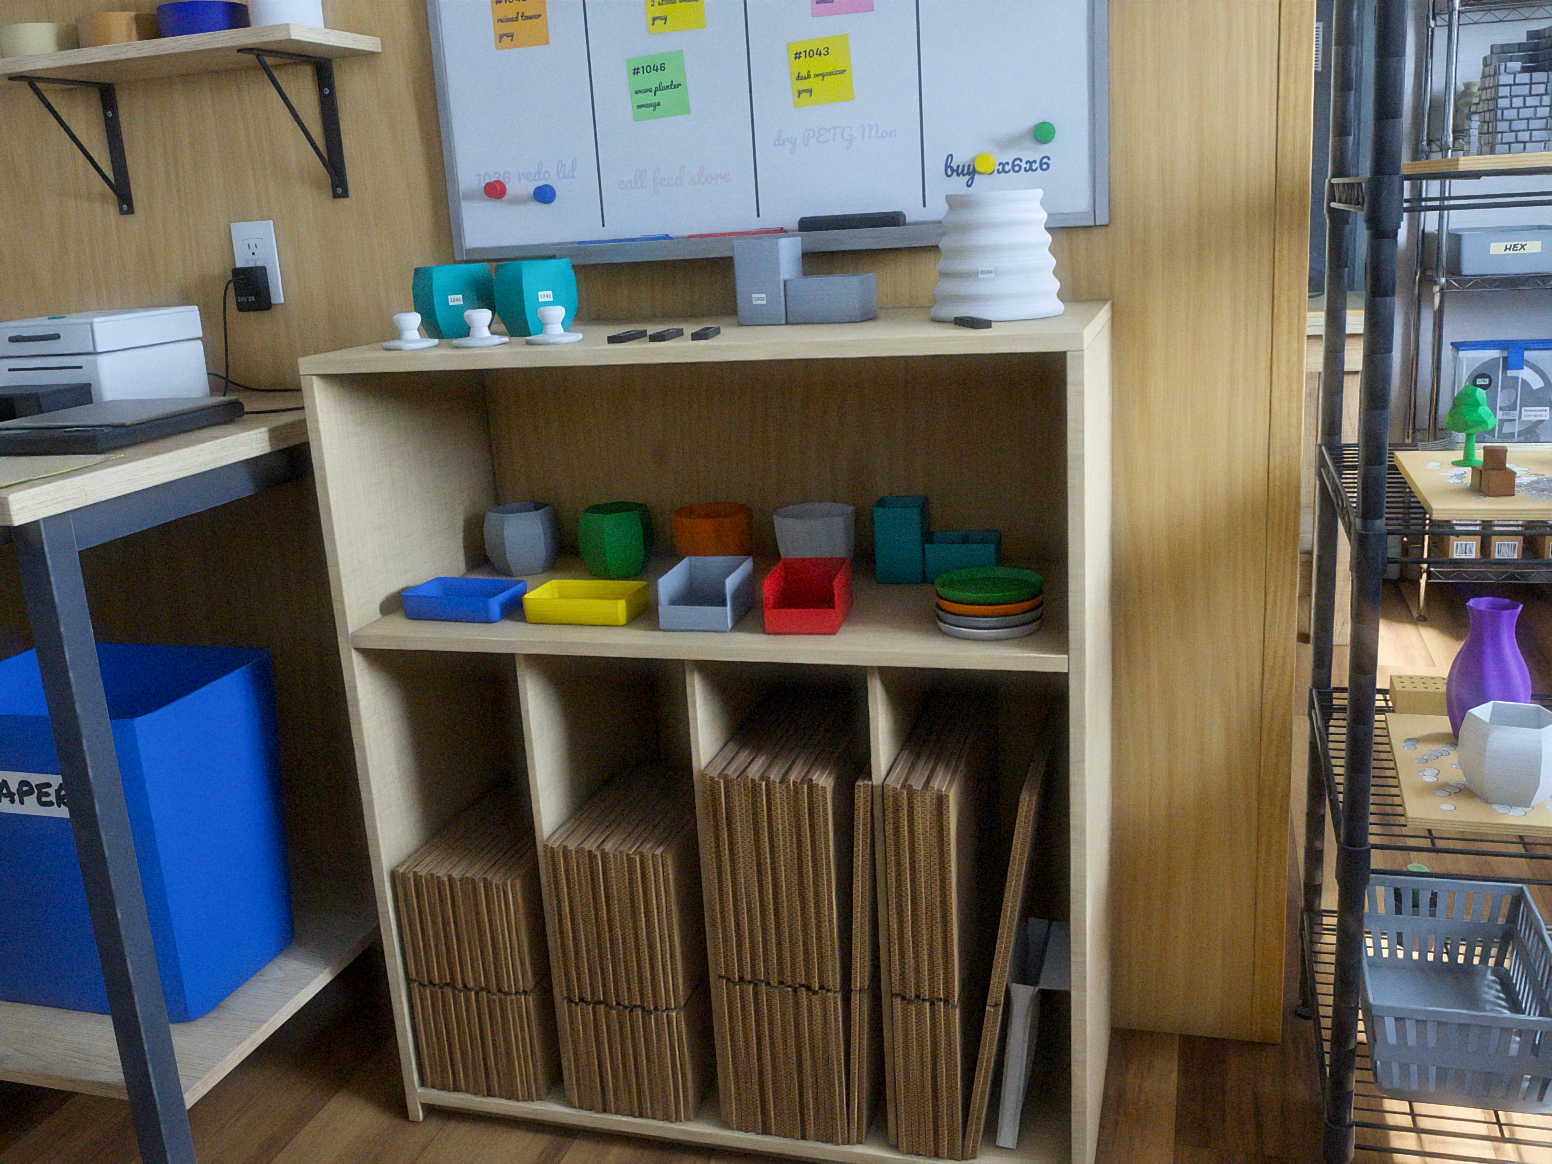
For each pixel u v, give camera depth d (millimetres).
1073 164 1639
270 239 1975
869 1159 1629
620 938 1655
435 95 1854
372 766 1694
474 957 1724
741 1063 1652
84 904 1678
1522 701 1520
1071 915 1477
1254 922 1830
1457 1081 1454
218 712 1703
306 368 1568
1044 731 1646
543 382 1918
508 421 1948
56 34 1853
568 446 1932
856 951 1572
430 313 1697
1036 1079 1744
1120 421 1712
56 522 1370
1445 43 3597
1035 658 1415
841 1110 1632
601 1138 1760
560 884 1657
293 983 1779
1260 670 1742
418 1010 1770
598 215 1821
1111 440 1708
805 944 1586
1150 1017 1906
